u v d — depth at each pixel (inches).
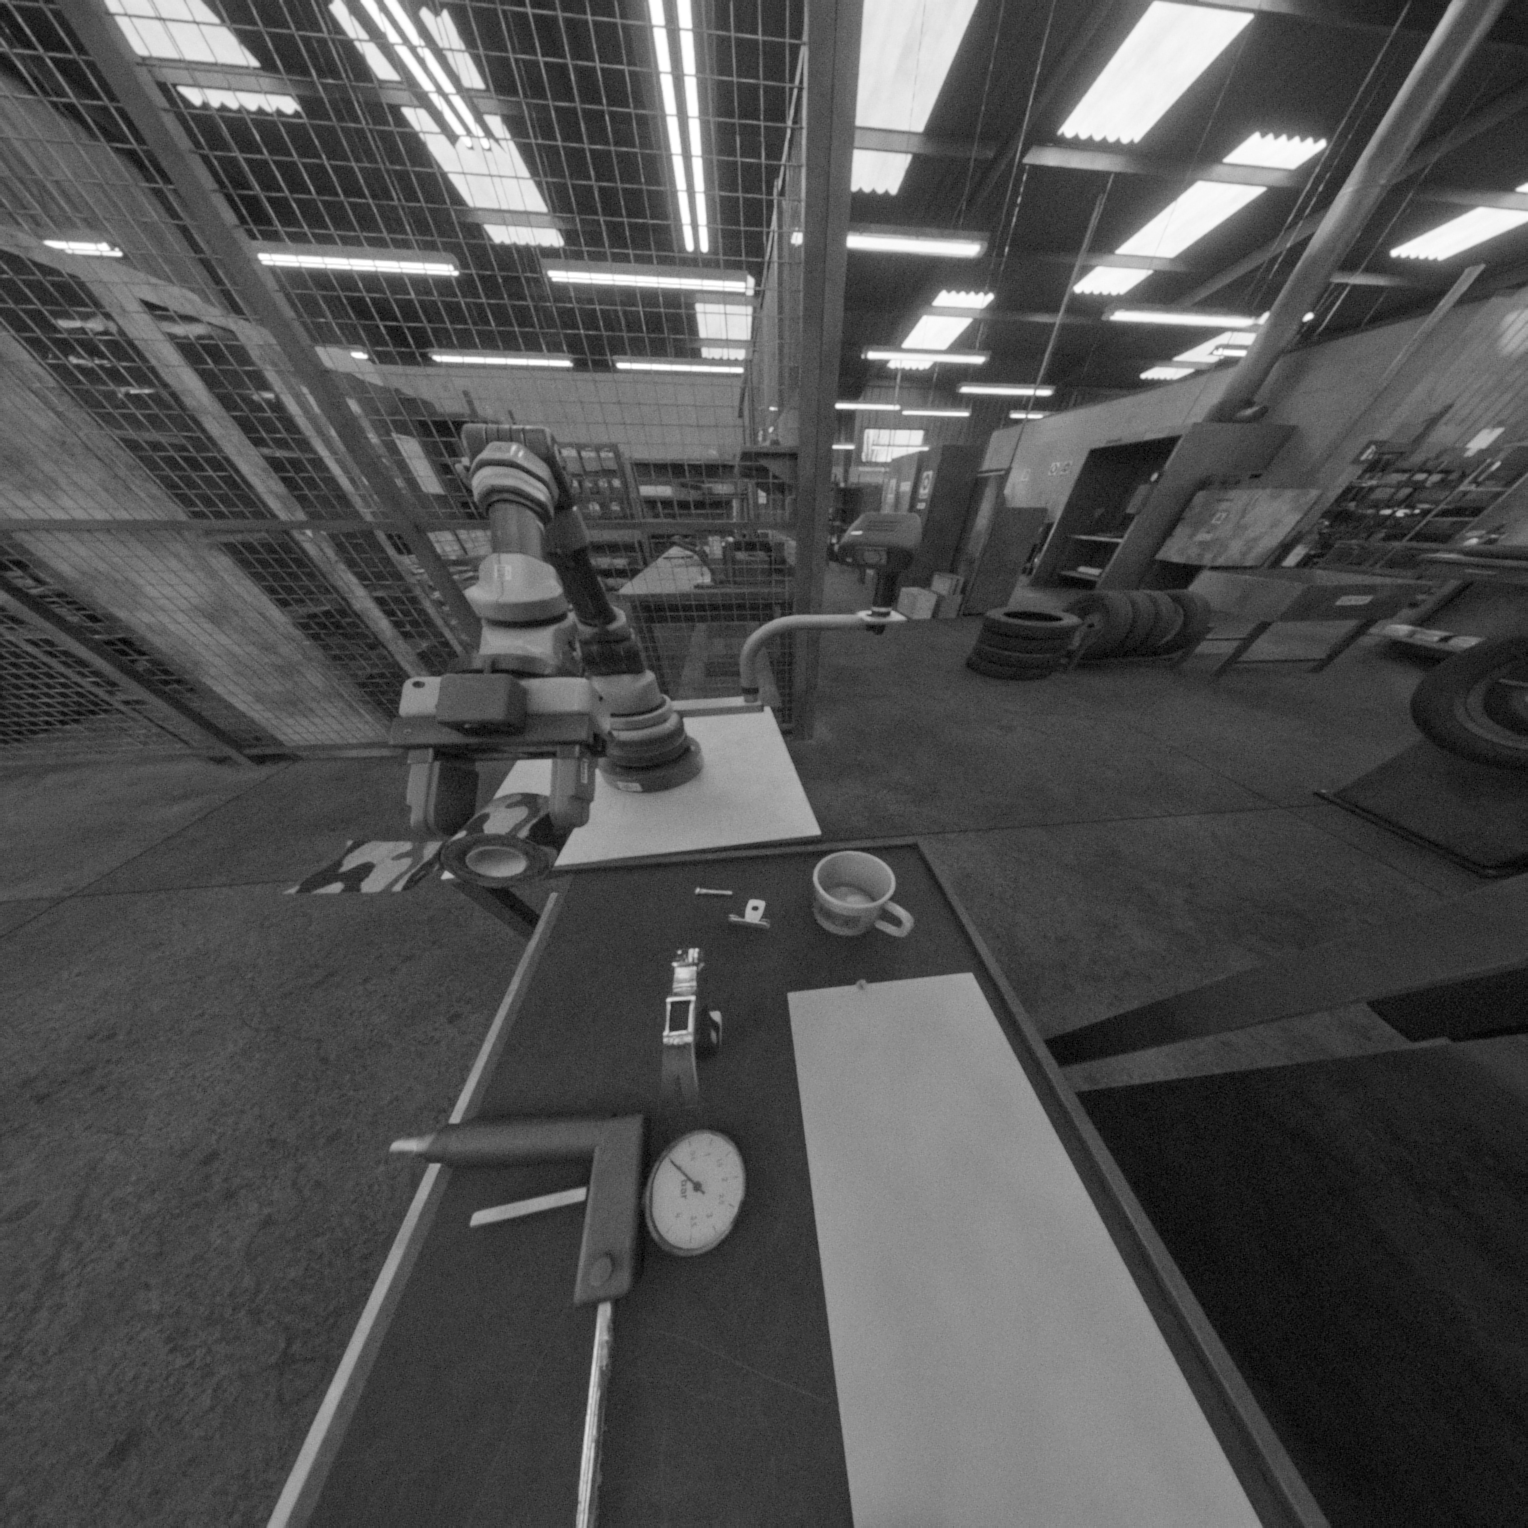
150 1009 38.25
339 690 64.52
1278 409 161.67
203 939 44.39
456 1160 10.57
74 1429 20.94
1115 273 275.62
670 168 65.74
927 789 68.69
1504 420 272.65
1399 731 87.67
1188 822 61.88
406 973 41.32
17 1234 26.49
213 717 89.99
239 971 41.39
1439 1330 23.71
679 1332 8.86
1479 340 280.93
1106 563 226.54
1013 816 62.84
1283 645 142.28
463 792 9.24
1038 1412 8.03
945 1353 8.58
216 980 40.60
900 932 15.66
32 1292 24.55
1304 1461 20.42
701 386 169.84
